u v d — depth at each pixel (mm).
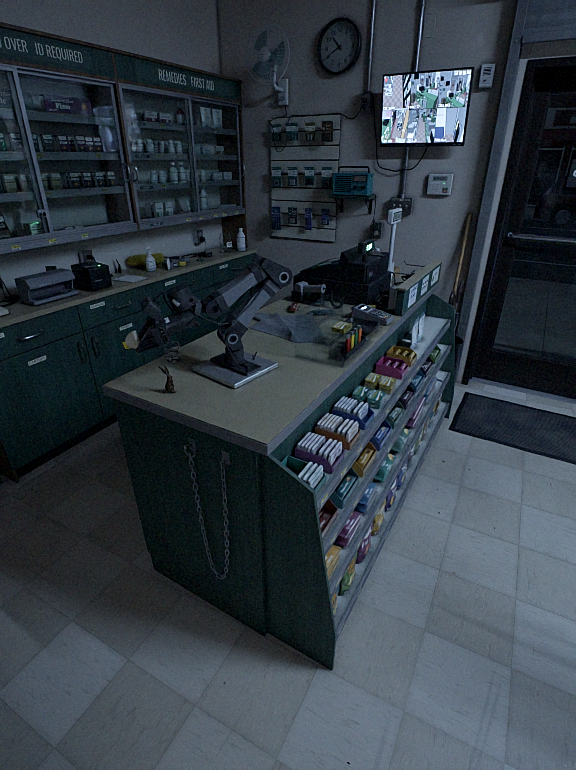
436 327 2483
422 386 2184
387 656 1482
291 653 1494
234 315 1396
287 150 3279
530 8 2205
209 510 1388
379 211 3129
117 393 1346
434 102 2576
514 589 1714
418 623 1591
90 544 1928
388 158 2948
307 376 1427
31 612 1626
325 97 2995
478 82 2512
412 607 1650
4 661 1458
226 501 1292
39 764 1197
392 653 1492
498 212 2734
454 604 1659
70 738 1258
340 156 3110
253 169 3513
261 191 3558
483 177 2702
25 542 1935
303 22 2865
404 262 3012
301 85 3044
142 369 1479
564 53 2261
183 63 2988
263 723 1300
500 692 1371
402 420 1895
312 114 3089
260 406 1252
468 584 1739
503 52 2394
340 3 2707
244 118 3371
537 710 1321
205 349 1637
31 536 1967
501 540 1943
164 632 1562
